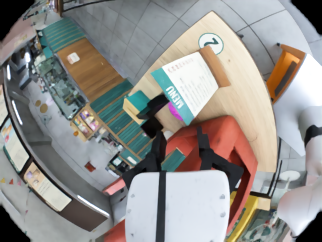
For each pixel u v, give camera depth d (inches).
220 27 5.14
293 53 5.67
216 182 3.26
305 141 5.71
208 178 3.49
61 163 110.61
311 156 3.71
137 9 26.22
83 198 87.88
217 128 10.15
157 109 14.83
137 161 66.39
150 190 3.63
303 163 20.78
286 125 10.79
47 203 32.57
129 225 2.56
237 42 5.33
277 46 12.45
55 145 120.97
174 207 2.87
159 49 40.43
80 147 142.48
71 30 47.57
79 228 38.41
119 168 73.40
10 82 44.85
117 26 39.24
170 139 17.62
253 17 10.78
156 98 10.03
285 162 31.11
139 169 5.09
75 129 60.57
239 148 9.90
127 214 2.97
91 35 56.57
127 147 64.76
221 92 9.97
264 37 13.50
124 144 64.19
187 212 2.62
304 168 20.35
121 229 4.19
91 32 53.36
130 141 66.28
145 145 70.22
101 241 3.08
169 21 26.72
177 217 2.54
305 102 6.21
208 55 7.65
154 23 30.11
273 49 14.10
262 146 10.16
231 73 7.78
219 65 7.73
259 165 12.38
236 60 6.57
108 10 30.42
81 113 56.27
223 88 9.48
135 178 4.28
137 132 68.99
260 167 12.44
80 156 140.07
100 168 152.22
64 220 34.44
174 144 19.71
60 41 44.14
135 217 2.80
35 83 102.49
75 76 53.08
